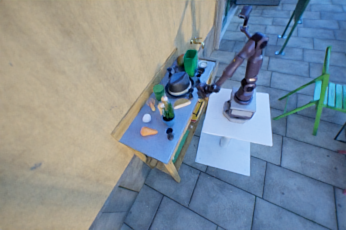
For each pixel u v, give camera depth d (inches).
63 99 24.58
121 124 39.09
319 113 57.24
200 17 71.87
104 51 29.01
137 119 43.68
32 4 18.02
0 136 18.85
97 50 27.59
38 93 21.20
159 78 50.61
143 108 45.88
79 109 27.74
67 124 26.46
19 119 20.09
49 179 26.38
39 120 22.29
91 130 31.71
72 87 25.36
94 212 40.82
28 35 18.50
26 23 18.03
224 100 49.87
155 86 44.78
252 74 32.14
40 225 27.37
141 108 45.74
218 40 108.33
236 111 40.40
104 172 39.74
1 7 15.94
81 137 29.93
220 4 89.93
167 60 52.37
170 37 50.97
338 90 57.99
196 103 46.91
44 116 22.75
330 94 57.42
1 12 16.04
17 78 18.73
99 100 31.34
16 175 21.66
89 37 25.53
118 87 35.31
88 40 25.52
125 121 40.29
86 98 28.41
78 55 24.72
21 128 20.58
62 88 23.94
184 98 44.64
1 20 16.20
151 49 42.95
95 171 36.48
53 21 20.37
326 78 46.99
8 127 19.30
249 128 42.73
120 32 31.18
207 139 72.06
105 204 43.49
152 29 40.68
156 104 46.12
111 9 27.76
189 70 49.31
